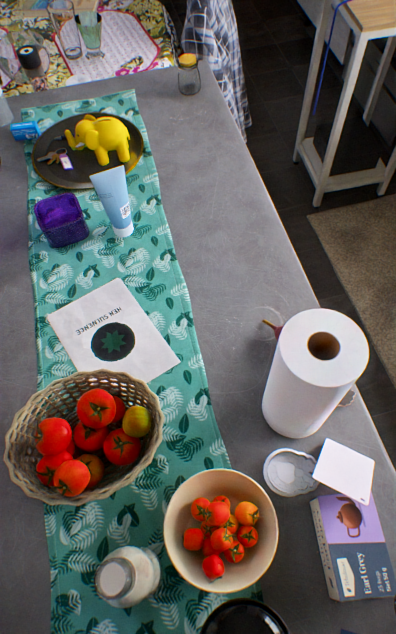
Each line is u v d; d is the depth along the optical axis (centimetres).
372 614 61.7
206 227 95.5
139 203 99.3
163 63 146.5
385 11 144.4
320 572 64.3
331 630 61.0
